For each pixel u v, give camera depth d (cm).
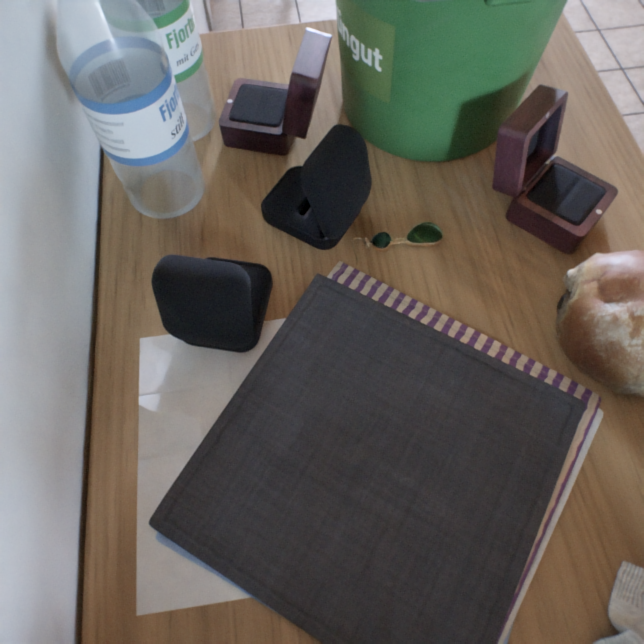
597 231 43.9
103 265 43.3
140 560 33.3
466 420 36.4
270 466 35.3
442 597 31.7
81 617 33.1
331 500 34.2
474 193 46.0
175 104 37.9
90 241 43.7
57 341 35.2
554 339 39.6
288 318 40.3
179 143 39.9
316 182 36.9
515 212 43.1
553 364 38.7
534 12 35.6
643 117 173.3
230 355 39.4
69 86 43.9
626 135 48.6
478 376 37.8
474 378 37.7
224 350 39.2
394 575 32.3
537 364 38.3
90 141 47.3
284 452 35.6
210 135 49.6
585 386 37.9
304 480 34.8
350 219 40.4
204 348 39.7
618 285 35.4
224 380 38.5
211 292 32.6
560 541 33.4
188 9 40.4
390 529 33.4
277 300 41.5
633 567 32.4
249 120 46.9
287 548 33.0
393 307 40.6
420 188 46.3
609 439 36.2
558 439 35.8
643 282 34.7
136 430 37.0
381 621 31.2
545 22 37.4
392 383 37.8
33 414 30.8
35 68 37.6
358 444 35.8
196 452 35.8
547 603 31.9
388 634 30.9
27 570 27.8
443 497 34.2
